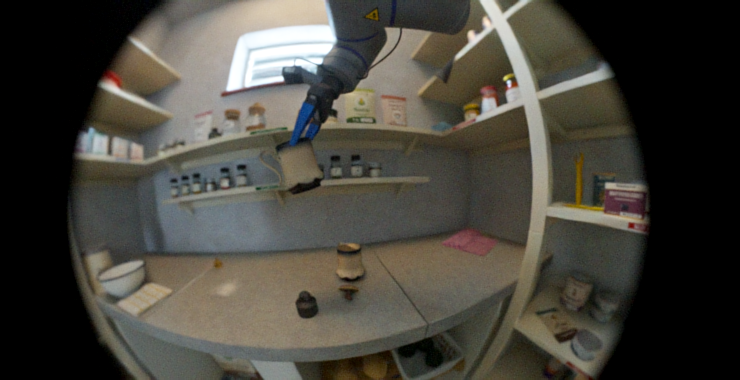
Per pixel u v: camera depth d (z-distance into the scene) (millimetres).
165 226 562
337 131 570
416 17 143
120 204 348
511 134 465
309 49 754
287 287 412
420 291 371
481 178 783
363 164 740
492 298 297
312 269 528
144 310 167
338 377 413
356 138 673
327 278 468
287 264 564
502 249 526
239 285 396
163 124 473
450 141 687
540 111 209
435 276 431
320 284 434
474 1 228
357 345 236
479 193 812
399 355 557
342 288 352
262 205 678
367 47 226
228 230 657
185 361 362
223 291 351
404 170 781
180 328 180
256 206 673
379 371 436
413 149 751
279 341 225
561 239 352
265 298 352
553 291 332
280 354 212
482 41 281
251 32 494
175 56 382
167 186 541
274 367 247
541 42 164
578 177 216
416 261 546
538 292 427
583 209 173
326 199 731
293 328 263
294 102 636
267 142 584
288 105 633
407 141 698
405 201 804
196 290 326
